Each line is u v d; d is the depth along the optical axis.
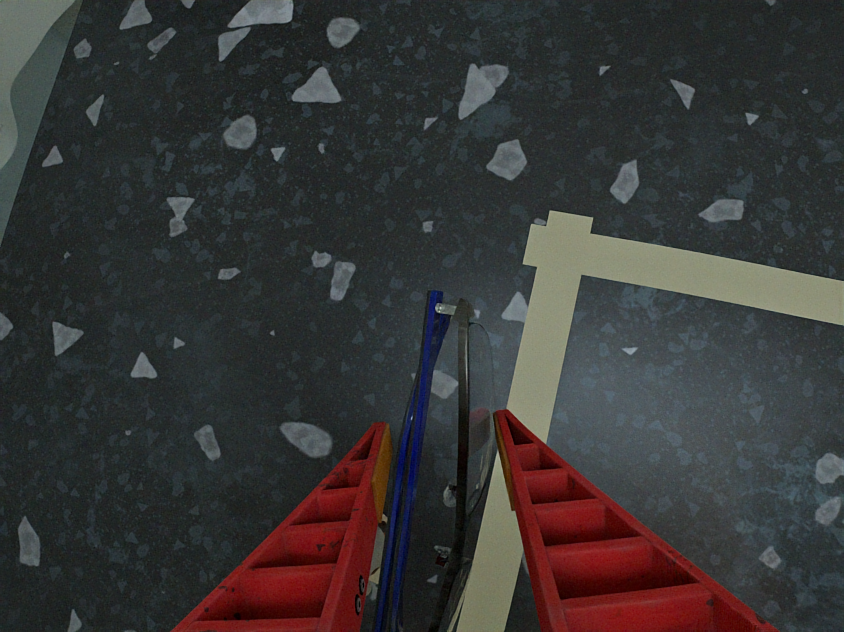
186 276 0.331
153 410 0.322
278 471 0.305
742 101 0.294
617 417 0.281
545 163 0.306
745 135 0.291
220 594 0.102
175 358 0.325
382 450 0.158
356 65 0.334
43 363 0.339
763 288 0.278
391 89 0.328
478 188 0.310
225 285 0.327
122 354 0.331
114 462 0.322
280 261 0.323
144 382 0.326
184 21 0.360
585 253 0.295
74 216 0.351
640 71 0.305
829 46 0.291
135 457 0.320
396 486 0.165
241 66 0.347
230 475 0.309
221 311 0.325
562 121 0.308
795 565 0.257
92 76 0.366
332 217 0.322
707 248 0.286
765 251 0.281
